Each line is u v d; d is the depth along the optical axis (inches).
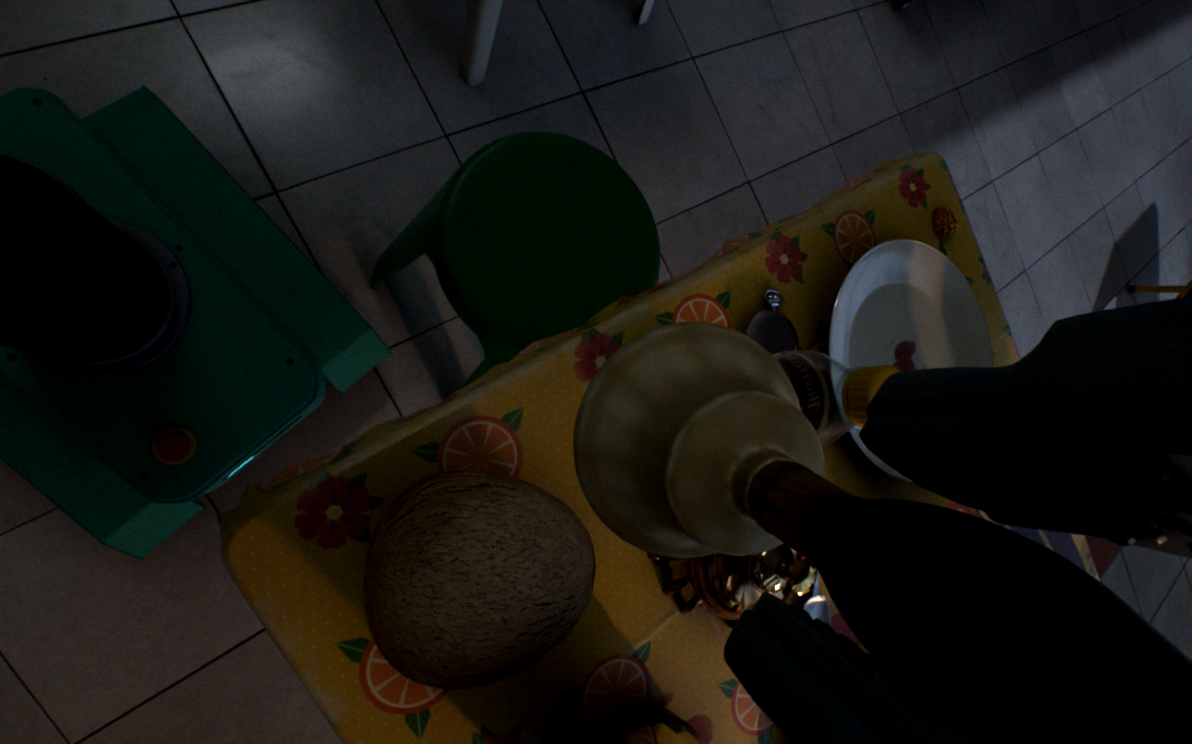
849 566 3.21
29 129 25.66
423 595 9.61
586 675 14.93
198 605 34.97
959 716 2.41
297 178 38.85
